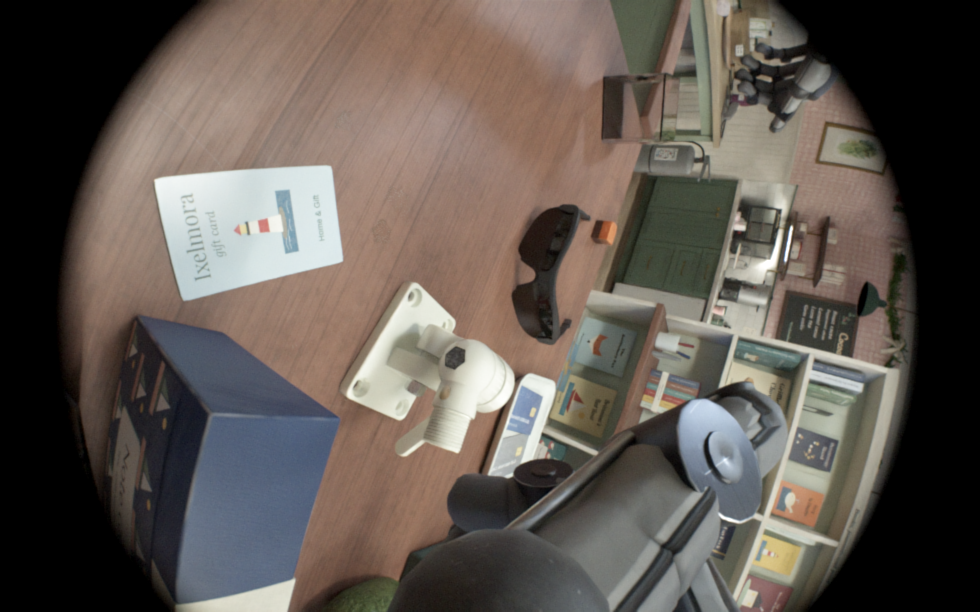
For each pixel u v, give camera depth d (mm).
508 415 408
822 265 2991
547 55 331
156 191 135
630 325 1833
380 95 209
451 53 242
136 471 106
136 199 131
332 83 185
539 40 315
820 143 2430
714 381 1574
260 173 168
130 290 137
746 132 2720
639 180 3567
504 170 322
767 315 3287
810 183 2871
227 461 88
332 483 250
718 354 1599
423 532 355
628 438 51
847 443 1250
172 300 151
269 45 155
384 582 288
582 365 1885
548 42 327
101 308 129
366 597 255
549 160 377
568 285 490
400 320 253
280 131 171
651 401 1545
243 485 92
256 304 183
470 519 81
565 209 358
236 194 162
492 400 232
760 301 3149
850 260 3057
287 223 185
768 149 2770
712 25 1520
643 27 625
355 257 224
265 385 118
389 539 315
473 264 318
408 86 223
